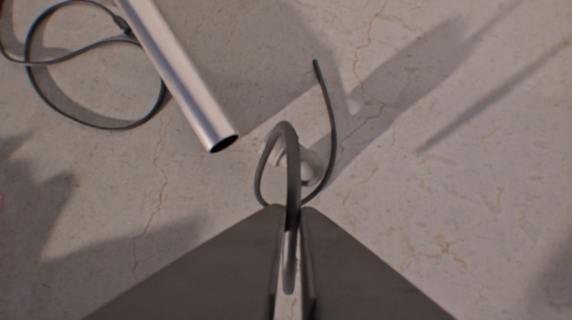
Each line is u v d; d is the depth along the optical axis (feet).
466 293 0.981
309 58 1.138
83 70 1.200
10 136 1.181
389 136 1.073
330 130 1.092
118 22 1.180
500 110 1.058
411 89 1.092
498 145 1.041
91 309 1.061
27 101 1.198
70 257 1.094
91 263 1.085
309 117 1.105
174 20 1.202
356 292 0.182
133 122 1.152
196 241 1.069
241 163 1.098
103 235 1.097
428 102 1.081
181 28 1.195
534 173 1.019
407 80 1.098
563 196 1.002
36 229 1.119
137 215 1.098
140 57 1.190
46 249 1.105
